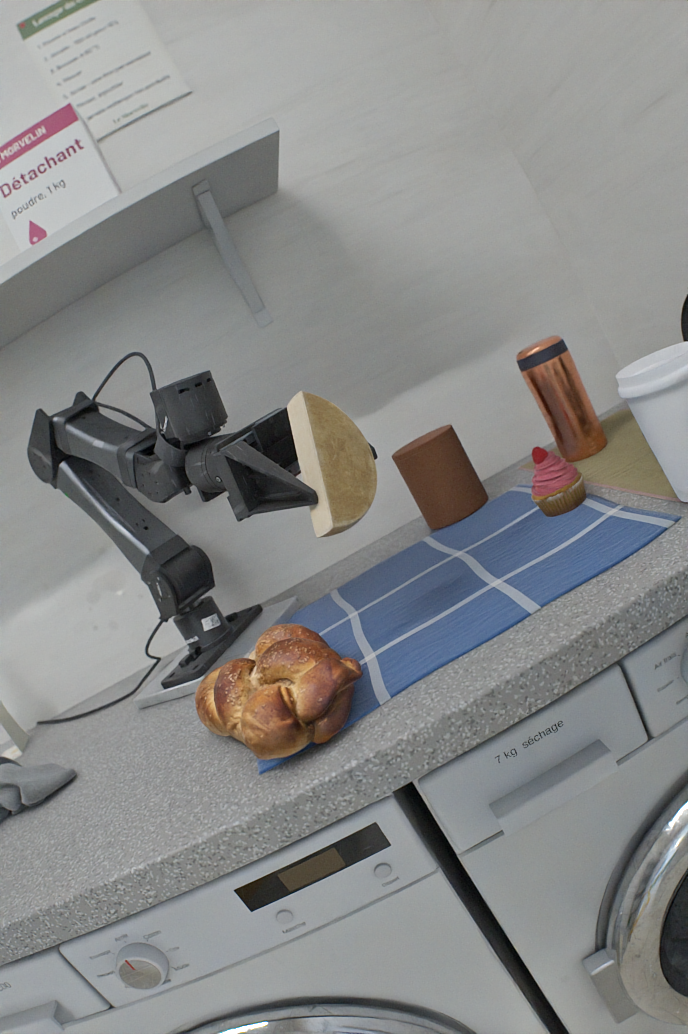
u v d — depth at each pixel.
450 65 0.984
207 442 0.698
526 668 0.482
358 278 1.025
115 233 0.803
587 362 1.090
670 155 0.689
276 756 0.511
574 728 0.567
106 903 0.473
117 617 1.061
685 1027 0.673
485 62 0.922
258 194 0.952
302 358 1.035
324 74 0.965
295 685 0.538
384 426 1.066
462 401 1.075
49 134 0.782
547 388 0.876
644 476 0.713
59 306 0.949
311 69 0.961
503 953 0.677
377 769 0.480
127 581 1.054
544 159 0.949
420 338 1.051
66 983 0.549
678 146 0.666
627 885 0.585
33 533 1.024
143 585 1.058
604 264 0.968
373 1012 0.578
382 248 1.022
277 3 0.934
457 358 1.063
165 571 0.831
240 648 0.840
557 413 0.886
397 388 1.059
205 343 1.013
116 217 0.756
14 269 0.738
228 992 0.574
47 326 0.977
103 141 0.941
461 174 1.017
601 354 1.090
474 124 1.005
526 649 0.506
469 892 0.710
